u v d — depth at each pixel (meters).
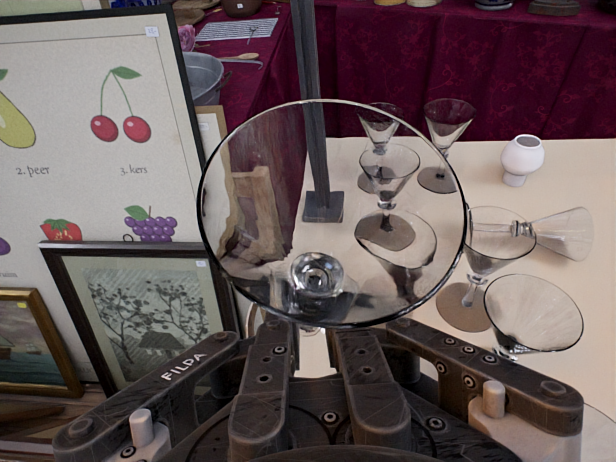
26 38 0.524
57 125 0.585
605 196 0.530
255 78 1.035
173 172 0.601
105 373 0.854
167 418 0.104
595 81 1.152
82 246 0.684
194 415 0.112
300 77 0.399
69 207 0.664
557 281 0.442
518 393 0.092
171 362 0.117
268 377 0.097
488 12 1.210
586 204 0.523
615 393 0.352
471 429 0.083
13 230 0.708
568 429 0.086
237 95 0.971
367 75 1.567
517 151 0.520
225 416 0.092
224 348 0.123
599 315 0.407
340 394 0.097
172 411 0.105
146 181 0.616
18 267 0.757
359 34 1.471
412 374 0.127
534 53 1.195
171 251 0.662
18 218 0.691
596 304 0.417
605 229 0.489
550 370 0.372
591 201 0.526
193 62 0.996
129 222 0.664
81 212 0.666
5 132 0.604
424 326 0.127
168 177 0.607
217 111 0.549
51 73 0.545
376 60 1.504
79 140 0.594
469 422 0.097
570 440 0.086
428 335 0.121
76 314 0.773
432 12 1.279
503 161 0.541
